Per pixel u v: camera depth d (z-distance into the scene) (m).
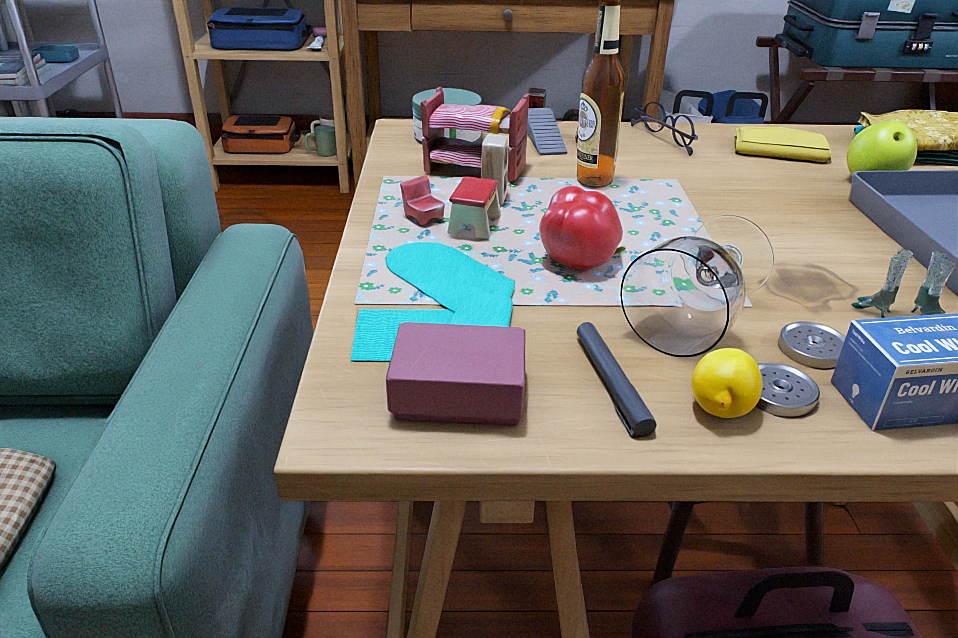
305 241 2.391
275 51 2.470
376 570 1.350
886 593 1.118
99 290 0.957
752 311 0.713
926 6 2.191
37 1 2.657
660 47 2.231
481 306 0.685
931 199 0.929
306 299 1.195
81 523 0.665
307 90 2.843
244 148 2.664
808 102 2.899
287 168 2.885
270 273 1.056
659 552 1.395
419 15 2.180
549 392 0.606
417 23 2.192
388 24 2.194
